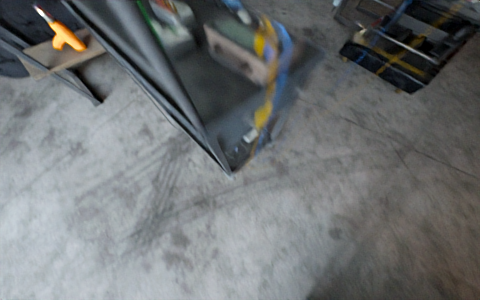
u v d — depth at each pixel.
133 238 0.958
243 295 0.870
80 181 1.077
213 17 0.460
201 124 0.277
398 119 1.366
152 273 0.895
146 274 0.892
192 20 0.429
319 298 0.876
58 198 1.031
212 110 0.333
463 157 1.245
